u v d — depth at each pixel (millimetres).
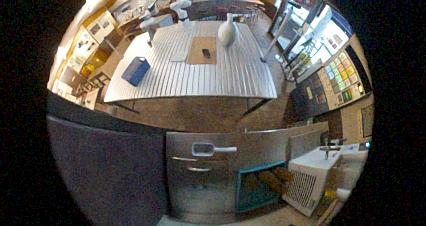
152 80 670
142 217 121
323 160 180
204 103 1416
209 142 455
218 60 708
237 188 369
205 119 1353
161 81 664
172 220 239
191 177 393
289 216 136
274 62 1673
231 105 1404
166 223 202
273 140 447
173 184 378
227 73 673
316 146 379
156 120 1352
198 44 768
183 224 225
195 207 345
